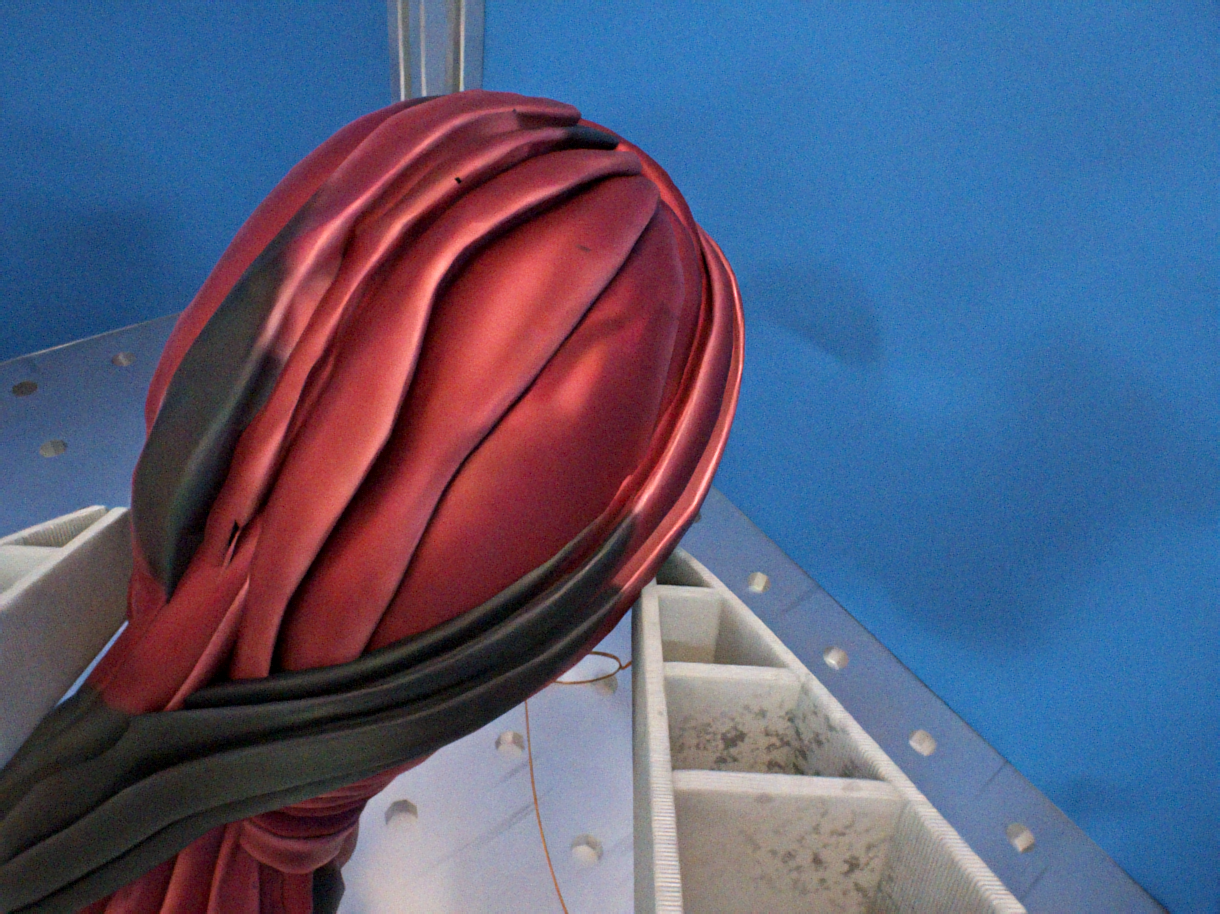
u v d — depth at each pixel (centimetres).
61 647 9.7
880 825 7.1
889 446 35.9
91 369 46.3
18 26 36.7
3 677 8.7
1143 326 26.0
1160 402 26.5
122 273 46.8
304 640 8.5
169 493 8.4
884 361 34.3
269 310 8.3
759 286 38.2
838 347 36.0
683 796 7.0
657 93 38.5
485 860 31.6
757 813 7.0
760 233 36.9
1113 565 29.9
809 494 40.9
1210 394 25.3
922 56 28.2
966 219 29.2
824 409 38.0
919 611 38.2
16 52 37.3
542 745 35.0
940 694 39.1
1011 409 30.7
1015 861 34.4
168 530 8.3
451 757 34.2
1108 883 34.3
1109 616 30.8
